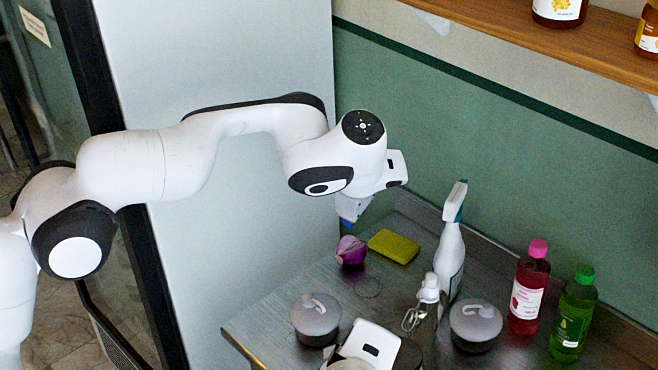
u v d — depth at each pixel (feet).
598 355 4.463
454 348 4.546
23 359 7.814
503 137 4.485
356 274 5.118
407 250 5.201
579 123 3.990
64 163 3.365
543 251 4.190
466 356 4.491
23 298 3.229
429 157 5.128
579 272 4.006
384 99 5.214
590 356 4.459
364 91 5.351
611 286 4.372
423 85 4.825
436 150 5.034
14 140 11.447
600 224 4.213
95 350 7.882
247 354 4.578
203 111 3.488
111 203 3.152
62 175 3.251
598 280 4.431
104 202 3.128
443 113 4.803
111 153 3.088
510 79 4.225
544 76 4.027
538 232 4.638
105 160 3.073
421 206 5.397
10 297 3.165
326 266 5.196
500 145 4.536
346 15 5.101
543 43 3.264
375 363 2.768
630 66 3.045
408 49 4.770
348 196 4.086
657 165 3.738
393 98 5.130
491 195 4.816
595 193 4.135
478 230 5.074
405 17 4.655
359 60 5.225
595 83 3.794
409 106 5.037
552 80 3.997
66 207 3.026
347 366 2.573
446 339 4.608
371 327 2.812
